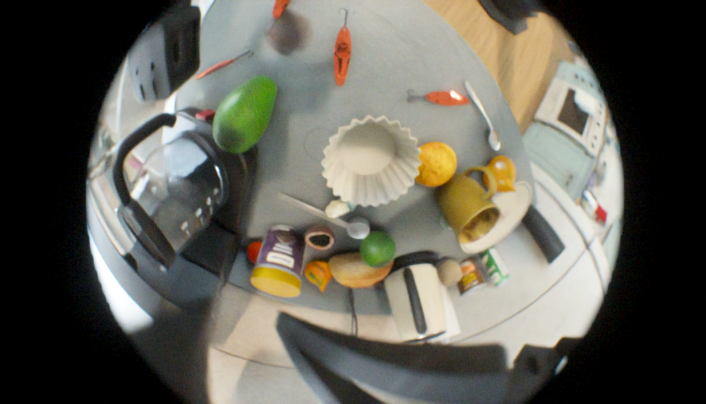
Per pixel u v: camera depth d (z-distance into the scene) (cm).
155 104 21.0
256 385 14.4
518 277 33.3
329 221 31.1
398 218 31.8
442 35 12.6
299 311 36.2
